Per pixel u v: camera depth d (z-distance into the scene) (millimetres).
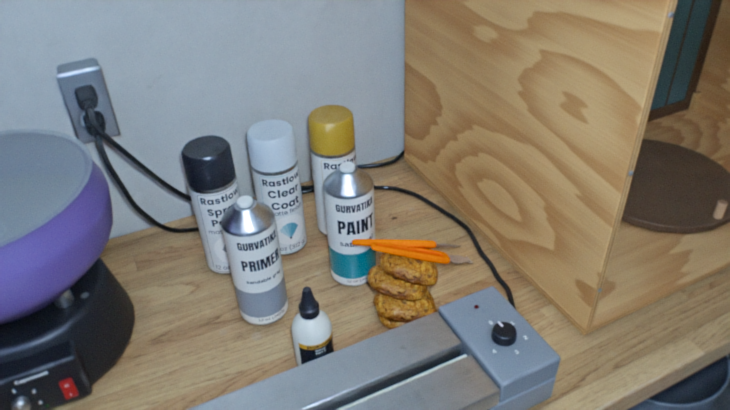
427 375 663
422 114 1023
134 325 829
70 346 691
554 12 670
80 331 715
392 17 1020
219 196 825
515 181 832
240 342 800
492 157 867
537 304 838
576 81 670
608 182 670
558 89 700
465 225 970
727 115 1180
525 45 731
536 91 737
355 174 791
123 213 990
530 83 743
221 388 742
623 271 867
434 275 779
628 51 592
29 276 601
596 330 797
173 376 759
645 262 880
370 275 797
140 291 882
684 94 1216
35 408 691
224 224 741
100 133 754
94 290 743
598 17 614
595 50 631
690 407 1233
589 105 662
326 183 802
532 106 753
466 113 896
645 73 581
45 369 670
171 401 729
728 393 1727
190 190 831
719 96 1184
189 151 804
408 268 769
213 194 820
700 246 904
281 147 829
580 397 715
